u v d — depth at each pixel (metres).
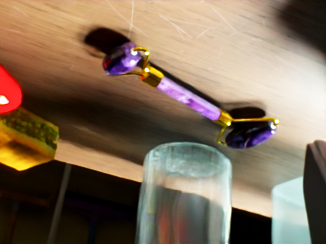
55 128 0.430
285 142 0.422
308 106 0.371
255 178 0.490
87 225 1.935
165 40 0.320
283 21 0.295
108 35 0.321
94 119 0.418
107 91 0.379
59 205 1.764
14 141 0.398
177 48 0.326
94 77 0.364
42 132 0.417
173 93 0.347
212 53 0.327
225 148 0.441
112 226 1.976
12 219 1.761
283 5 0.283
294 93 0.358
